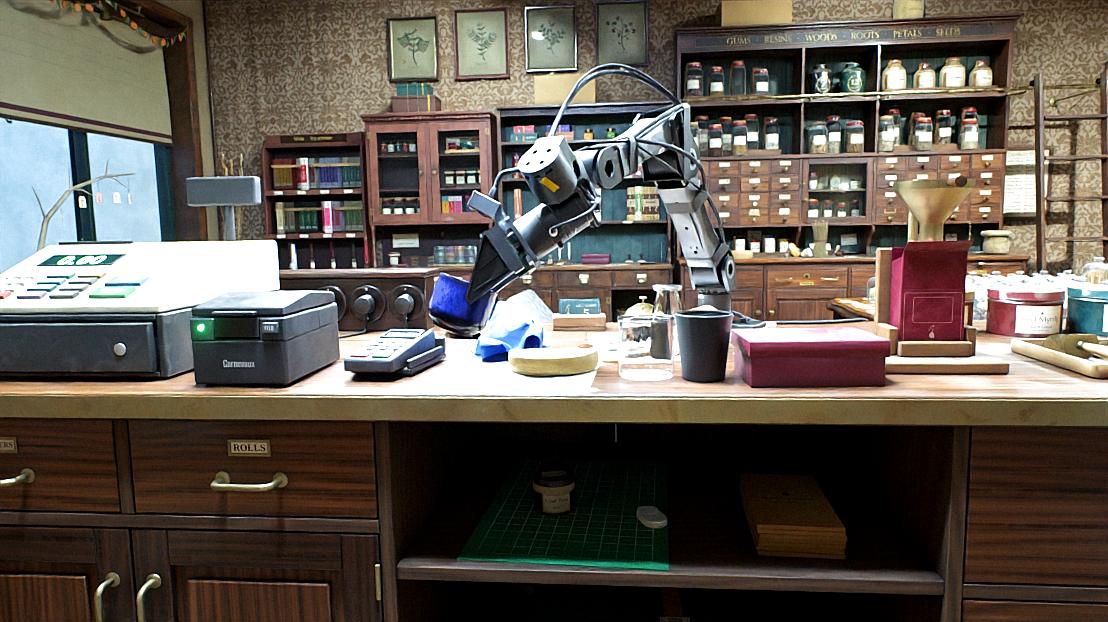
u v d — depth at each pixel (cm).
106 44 446.0
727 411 90.2
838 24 457.3
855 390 91.4
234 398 96.3
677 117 115.8
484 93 511.3
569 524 112.2
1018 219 485.4
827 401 88.9
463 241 522.3
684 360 98.6
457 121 487.3
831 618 129.3
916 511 101.7
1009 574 91.4
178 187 513.9
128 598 103.9
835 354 92.5
